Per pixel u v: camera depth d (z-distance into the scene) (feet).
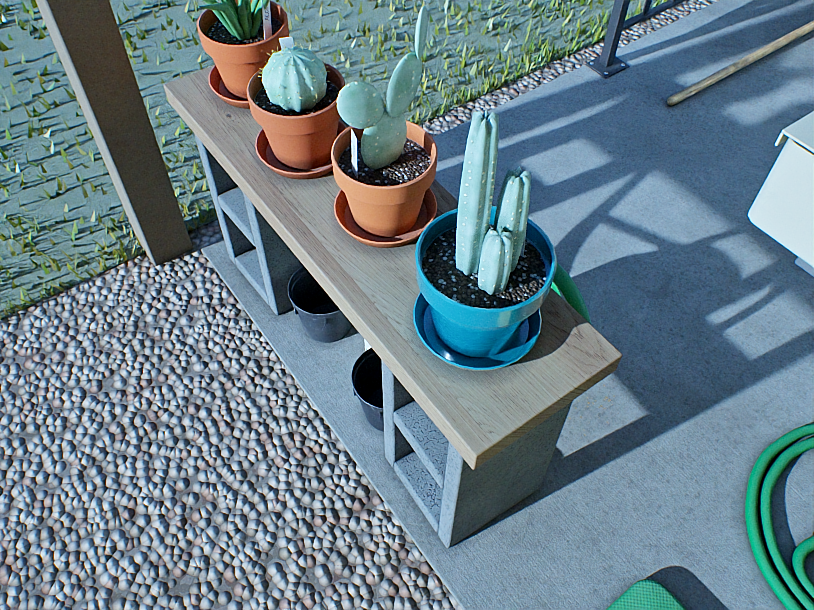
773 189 2.279
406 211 3.148
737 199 5.454
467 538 3.892
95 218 5.319
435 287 2.668
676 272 5.020
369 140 2.954
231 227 4.749
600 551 3.853
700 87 6.175
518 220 2.471
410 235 3.300
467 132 5.906
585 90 6.247
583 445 4.225
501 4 7.078
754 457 4.184
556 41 6.704
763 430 4.289
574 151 5.772
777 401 4.408
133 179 4.456
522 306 2.526
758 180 5.580
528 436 3.261
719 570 3.796
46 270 4.991
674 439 4.251
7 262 5.060
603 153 5.759
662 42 6.685
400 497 4.029
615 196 5.468
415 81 2.888
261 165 3.602
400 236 3.296
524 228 2.508
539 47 6.634
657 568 3.801
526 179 2.353
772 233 2.361
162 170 4.541
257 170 3.580
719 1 7.110
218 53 3.593
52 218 5.317
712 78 6.224
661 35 6.753
